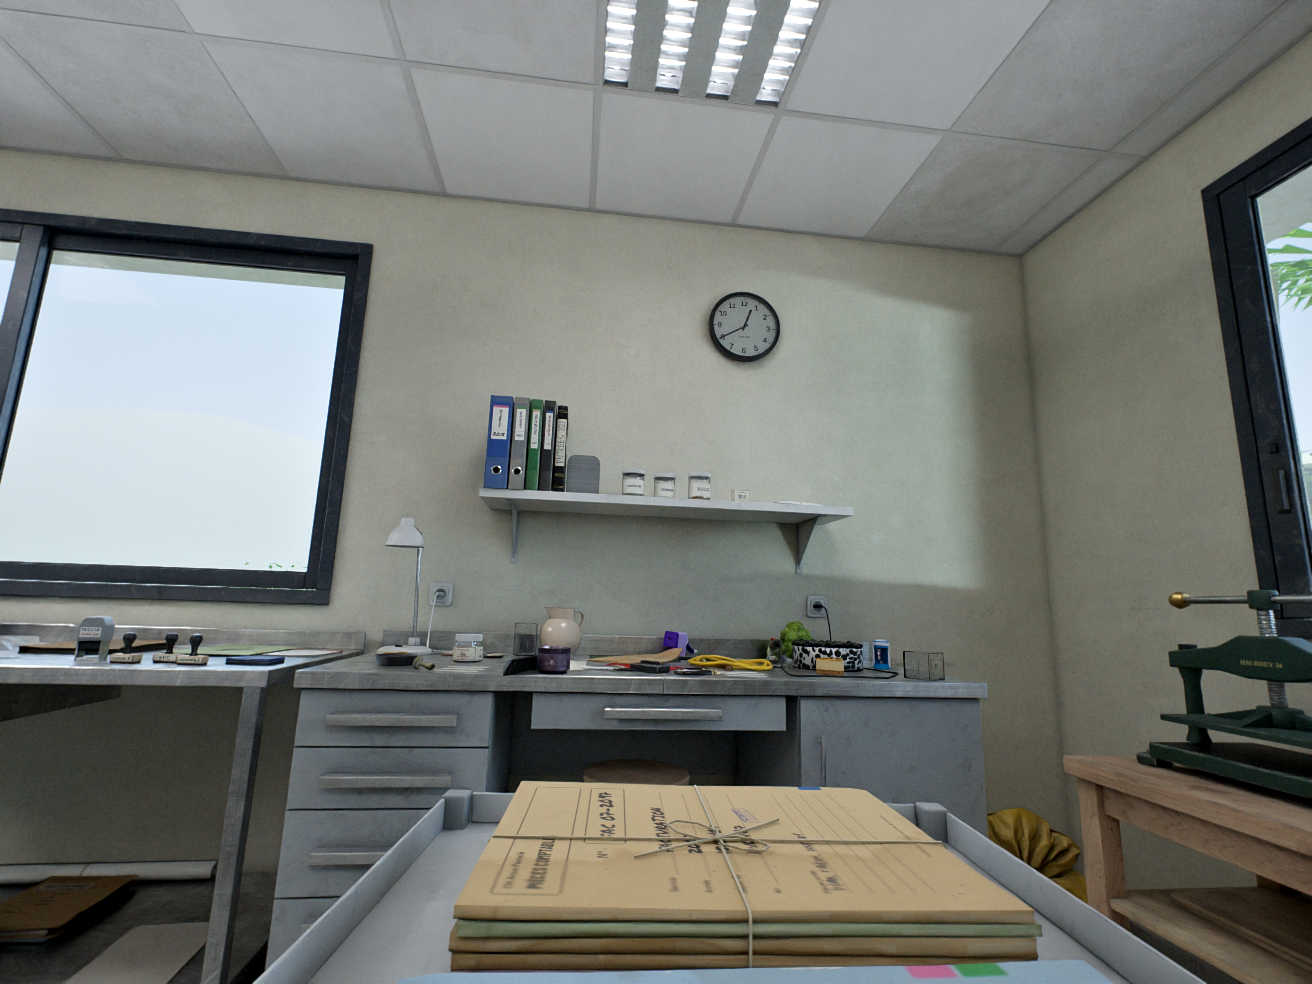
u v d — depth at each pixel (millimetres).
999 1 1647
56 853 1950
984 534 2539
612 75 1930
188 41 1844
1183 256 2034
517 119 2101
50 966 1451
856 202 2470
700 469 2438
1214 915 1418
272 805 2048
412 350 2379
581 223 2563
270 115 2119
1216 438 1897
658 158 2262
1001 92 1932
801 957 332
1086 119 2026
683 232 2614
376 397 2330
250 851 2017
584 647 2239
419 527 2265
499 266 2485
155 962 1475
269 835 2031
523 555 2294
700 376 2508
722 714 1608
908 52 1805
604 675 1591
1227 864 1802
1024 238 2670
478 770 1512
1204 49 1766
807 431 2523
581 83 1946
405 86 1981
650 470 2412
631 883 363
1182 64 1816
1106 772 1521
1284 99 1759
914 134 2112
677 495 2407
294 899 1417
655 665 1680
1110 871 1540
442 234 2479
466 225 2498
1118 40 1747
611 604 2302
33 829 1954
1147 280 2161
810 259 2667
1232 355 1849
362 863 1416
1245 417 1803
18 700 1557
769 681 1619
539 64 1885
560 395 2421
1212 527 1895
